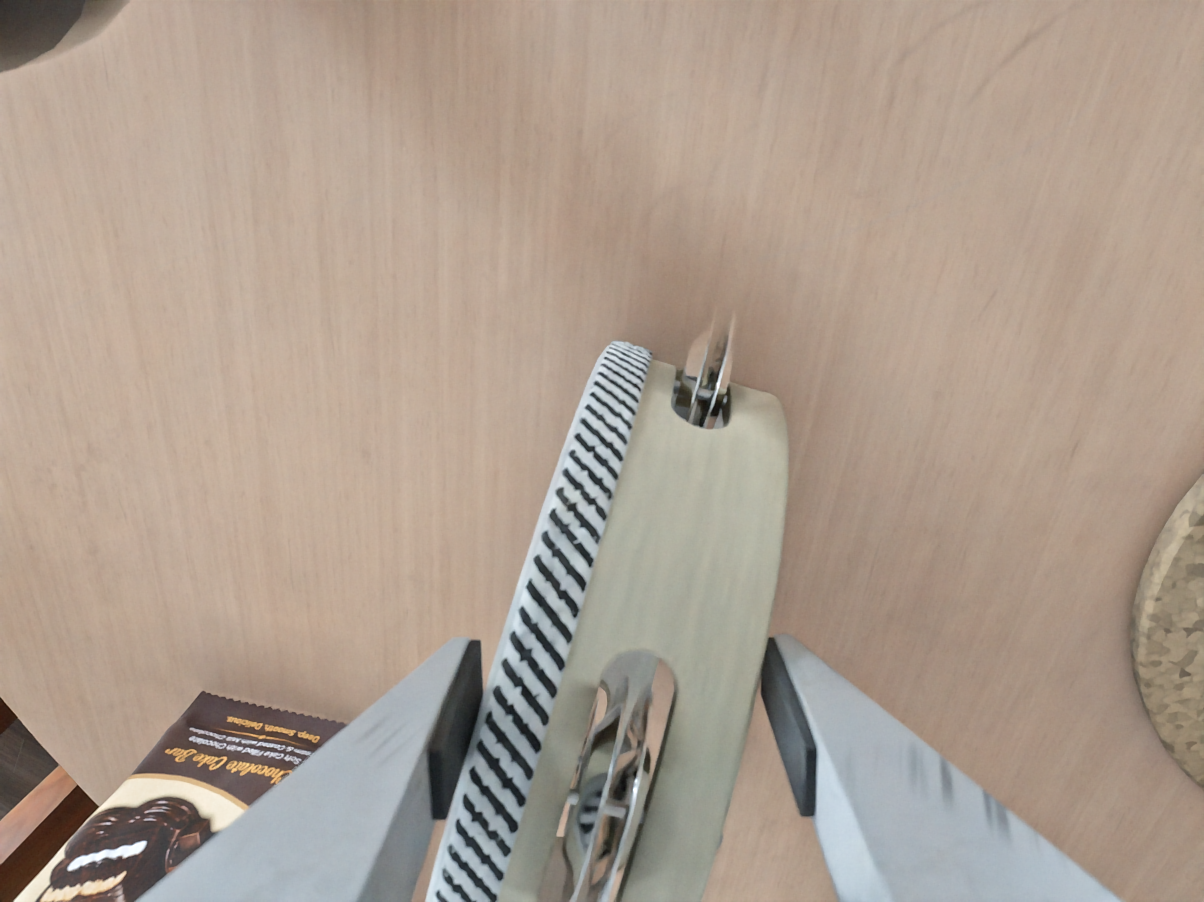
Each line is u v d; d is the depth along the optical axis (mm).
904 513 247
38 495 324
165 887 82
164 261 262
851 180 208
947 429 232
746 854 330
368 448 279
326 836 89
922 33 191
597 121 215
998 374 222
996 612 256
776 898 339
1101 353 214
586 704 126
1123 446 224
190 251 259
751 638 131
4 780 1826
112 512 319
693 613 131
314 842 88
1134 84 186
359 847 88
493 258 238
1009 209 203
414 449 275
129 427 297
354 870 84
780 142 208
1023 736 275
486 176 228
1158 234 199
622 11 202
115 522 321
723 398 171
